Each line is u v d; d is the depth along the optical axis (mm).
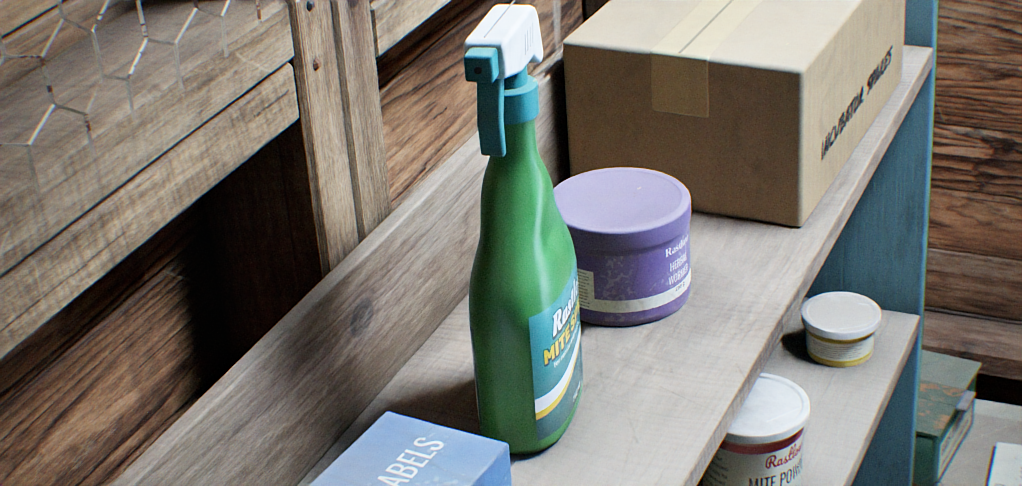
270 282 1100
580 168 1347
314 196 1053
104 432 1034
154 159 890
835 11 1317
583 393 1111
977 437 2251
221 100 939
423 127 1372
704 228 1296
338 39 1047
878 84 1432
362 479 925
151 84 884
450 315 1209
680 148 1298
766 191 1282
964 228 2385
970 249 2396
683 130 1289
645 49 1274
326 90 1042
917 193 1655
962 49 2259
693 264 1249
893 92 1493
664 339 1162
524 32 967
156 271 1064
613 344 1161
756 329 1165
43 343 970
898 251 1693
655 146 1307
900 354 1655
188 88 908
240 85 954
